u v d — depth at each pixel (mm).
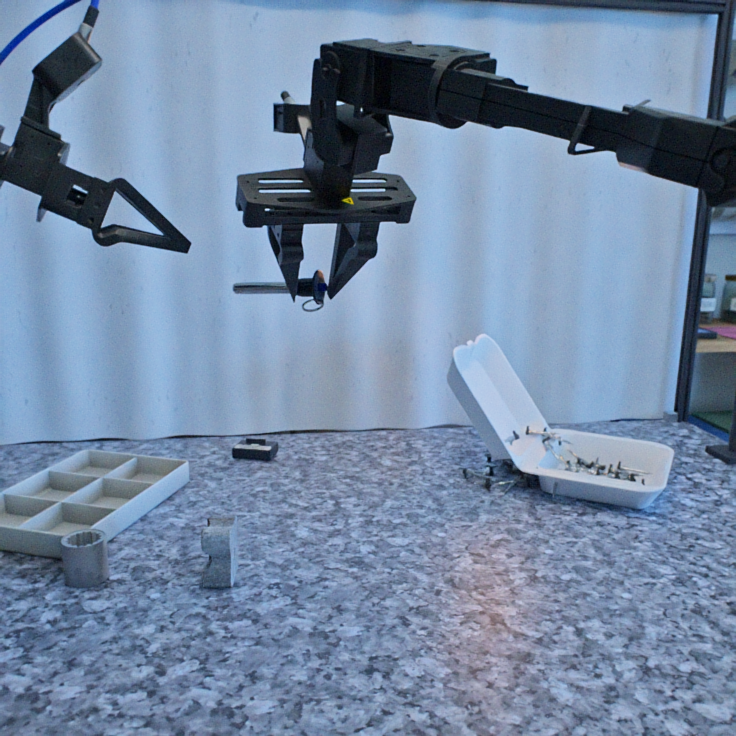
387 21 1136
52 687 595
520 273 1263
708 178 325
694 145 327
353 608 715
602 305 1291
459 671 621
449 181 1208
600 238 1261
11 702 577
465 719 564
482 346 1149
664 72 1220
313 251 1200
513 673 620
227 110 1119
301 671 619
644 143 350
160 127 1117
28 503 901
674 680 613
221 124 1122
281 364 1236
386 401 1277
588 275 1270
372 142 549
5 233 1115
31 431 1191
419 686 602
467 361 1092
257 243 1175
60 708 571
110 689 593
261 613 705
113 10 1065
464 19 1153
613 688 602
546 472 970
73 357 1170
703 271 1277
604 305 1292
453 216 1225
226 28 1094
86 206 541
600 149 413
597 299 1285
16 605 714
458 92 447
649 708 579
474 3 1149
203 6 1082
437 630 680
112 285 1157
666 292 1304
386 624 689
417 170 1184
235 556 771
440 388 1292
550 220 1244
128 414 1202
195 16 1084
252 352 1214
